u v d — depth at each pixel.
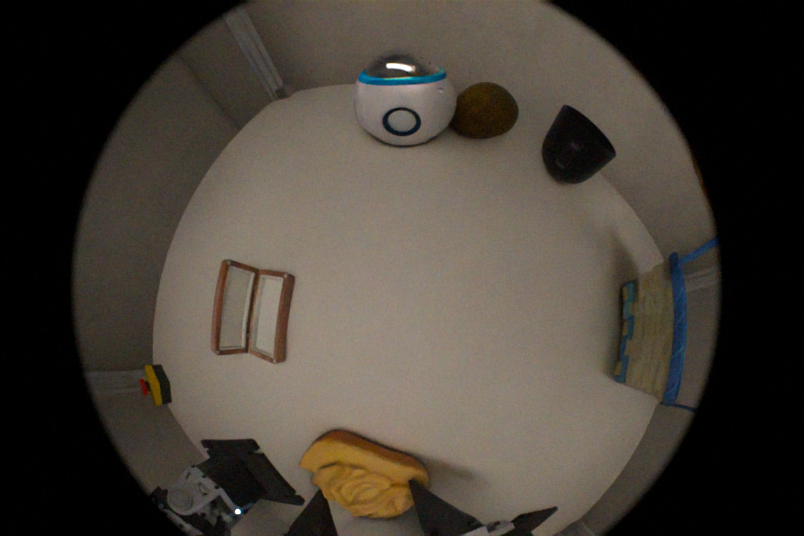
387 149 0.188
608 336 0.135
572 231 0.160
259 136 0.224
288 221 0.180
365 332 0.157
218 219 0.195
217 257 0.183
